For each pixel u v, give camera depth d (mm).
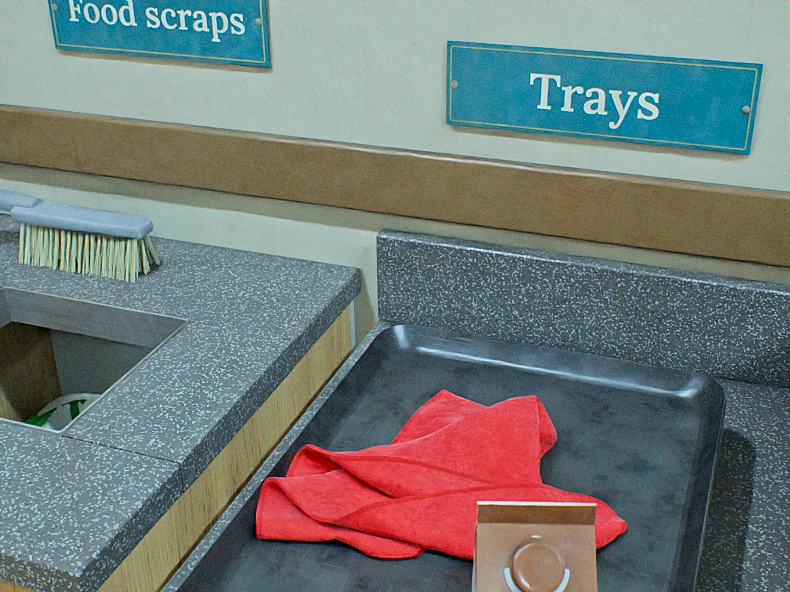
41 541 713
